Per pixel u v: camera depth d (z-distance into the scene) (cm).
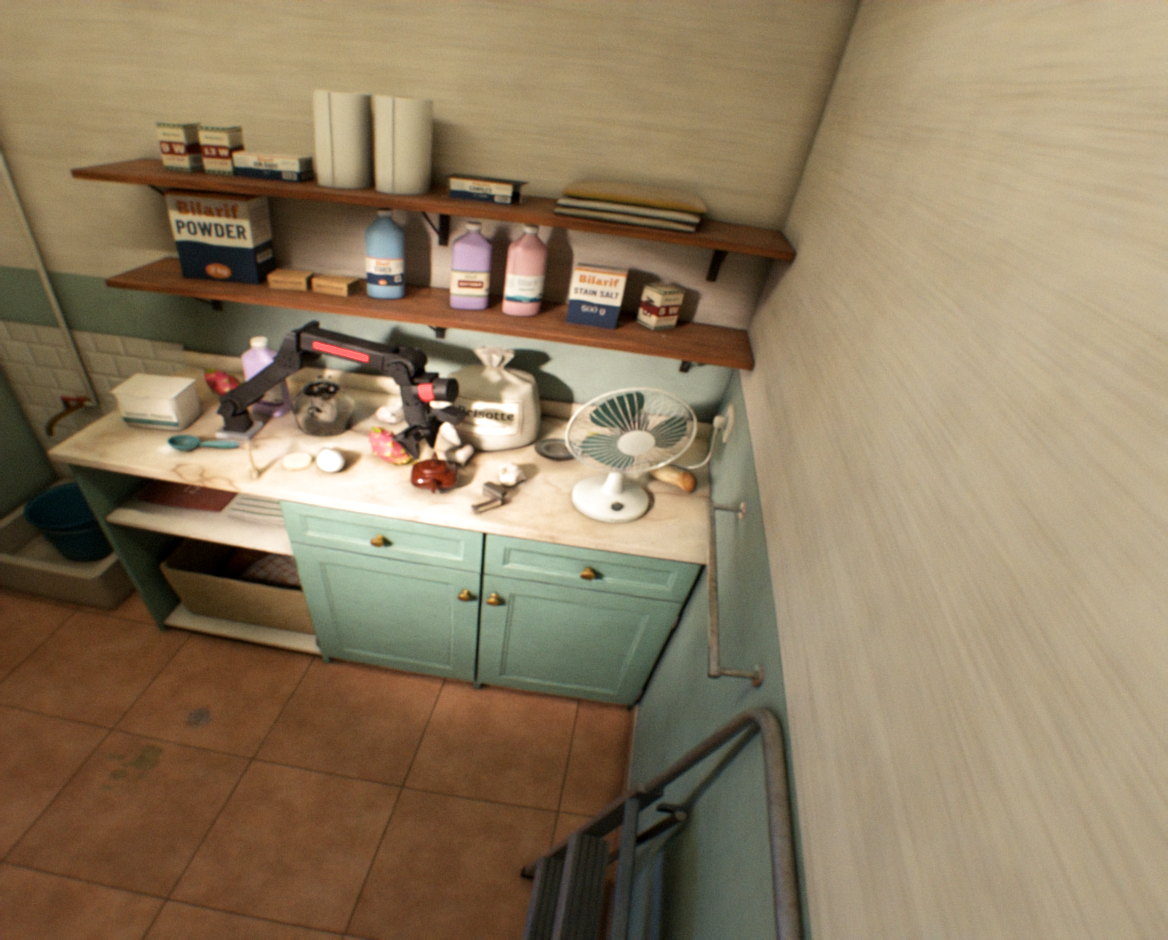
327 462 142.3
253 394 142.5
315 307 140.9
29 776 147.4
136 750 158.3
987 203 52.1
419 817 154.2
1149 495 30.0
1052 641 34.2
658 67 119.9
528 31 117.7
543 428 174.4
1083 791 29.0
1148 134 34.2
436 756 170.1
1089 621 31.9
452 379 130.7
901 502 57.6
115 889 128.9
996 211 50.4
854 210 89.8
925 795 41.5
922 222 65.2
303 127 134.7
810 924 51.0
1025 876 30.7
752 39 114.5
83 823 140.0
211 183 123.1
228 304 168.3
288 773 159.5
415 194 128.4
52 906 123.8
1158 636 27.5
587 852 111.8
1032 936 28.9
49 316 177.2
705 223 135.1
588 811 161.2
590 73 122.0
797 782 62.8
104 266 164.0
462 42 120.2
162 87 130.9
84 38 124.9
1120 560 30.9
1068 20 43.7
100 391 194.1
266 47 123.7
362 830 149.2
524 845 151.2
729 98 122.4
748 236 128.5
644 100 124.5
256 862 138.8
